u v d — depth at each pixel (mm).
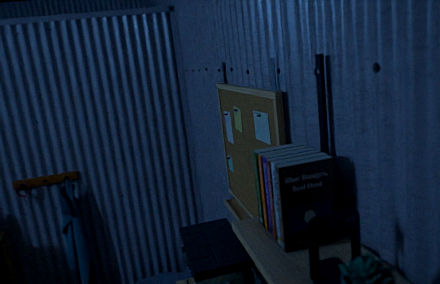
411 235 657
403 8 589
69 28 2808
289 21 1001
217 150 2217
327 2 803
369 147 757
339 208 891
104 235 3139
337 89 820
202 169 2928
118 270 3233
